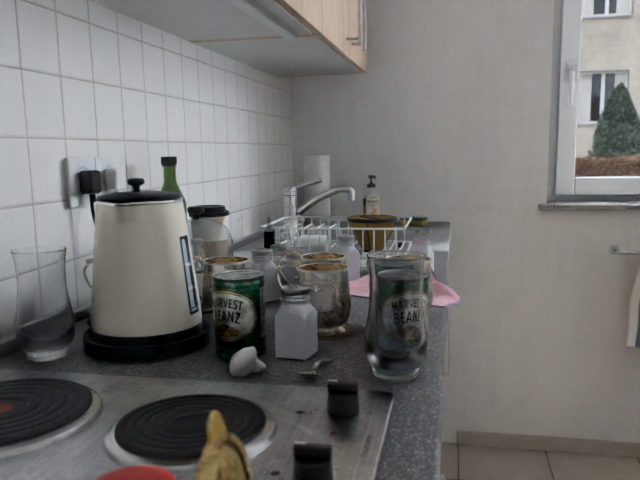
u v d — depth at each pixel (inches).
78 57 43.67
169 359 34.91
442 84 96.04
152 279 34.62
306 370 32.77
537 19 92.04
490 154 96.24
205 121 66.14
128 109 50.48
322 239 65.99
